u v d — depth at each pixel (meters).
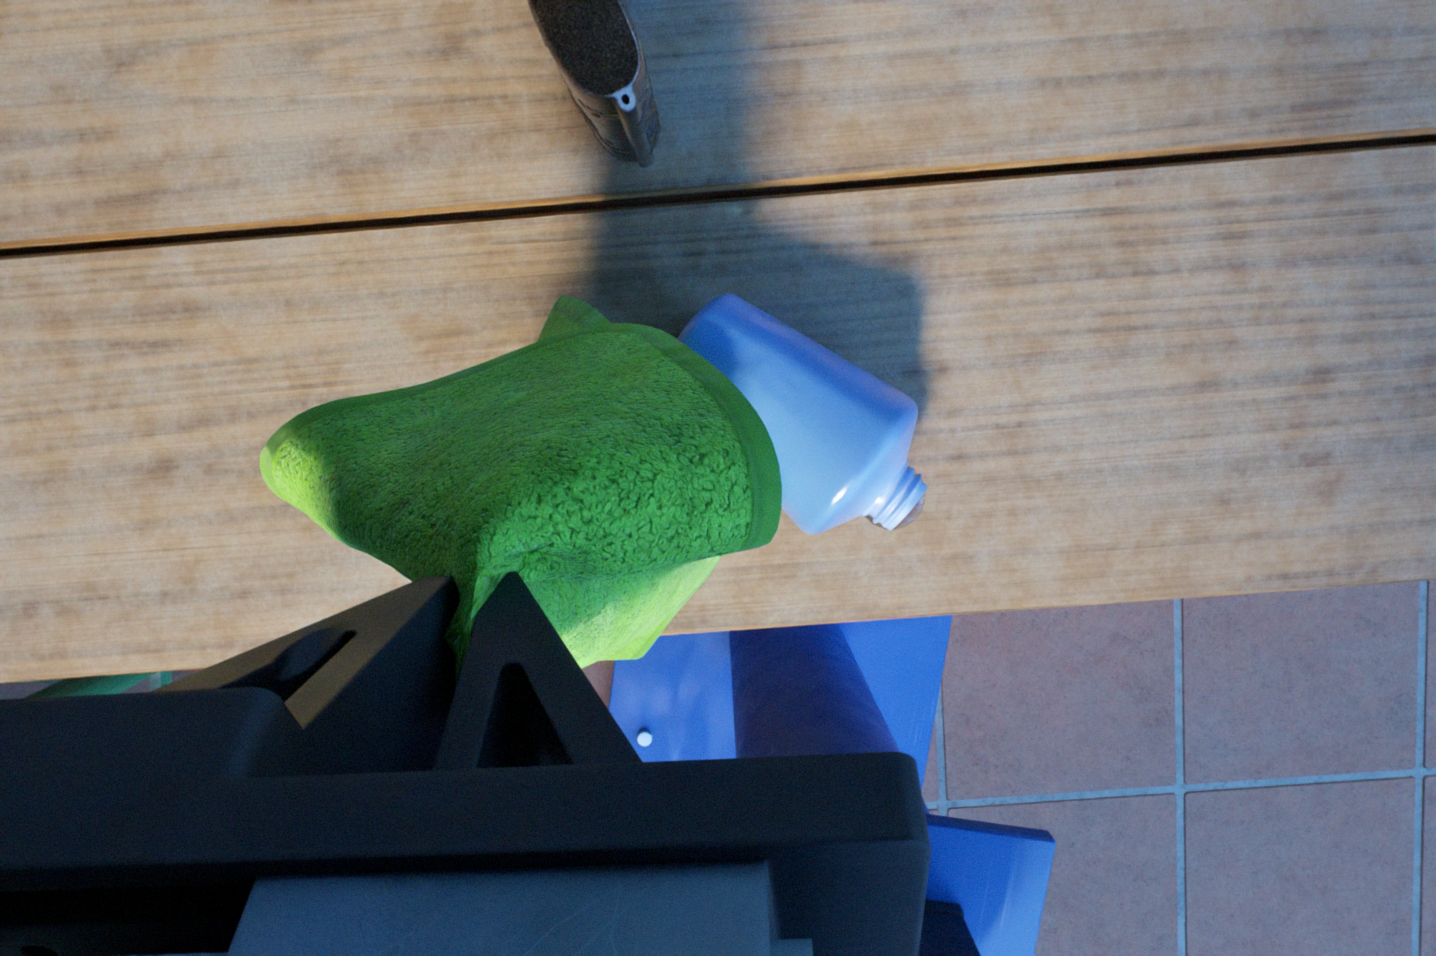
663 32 0.337
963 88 0.339
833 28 0.337
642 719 1.138
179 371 0.354
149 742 0.079
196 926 0.078
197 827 0.072
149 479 0.359
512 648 0.116
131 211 0.347
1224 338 0.349
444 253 0.348
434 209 0.347
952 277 0.347
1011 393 0.352
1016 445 0.355
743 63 0.338
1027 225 0.345
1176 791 1.159
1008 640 1.135
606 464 0.134
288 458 0.173
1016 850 0.493
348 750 0.095
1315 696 1.141
